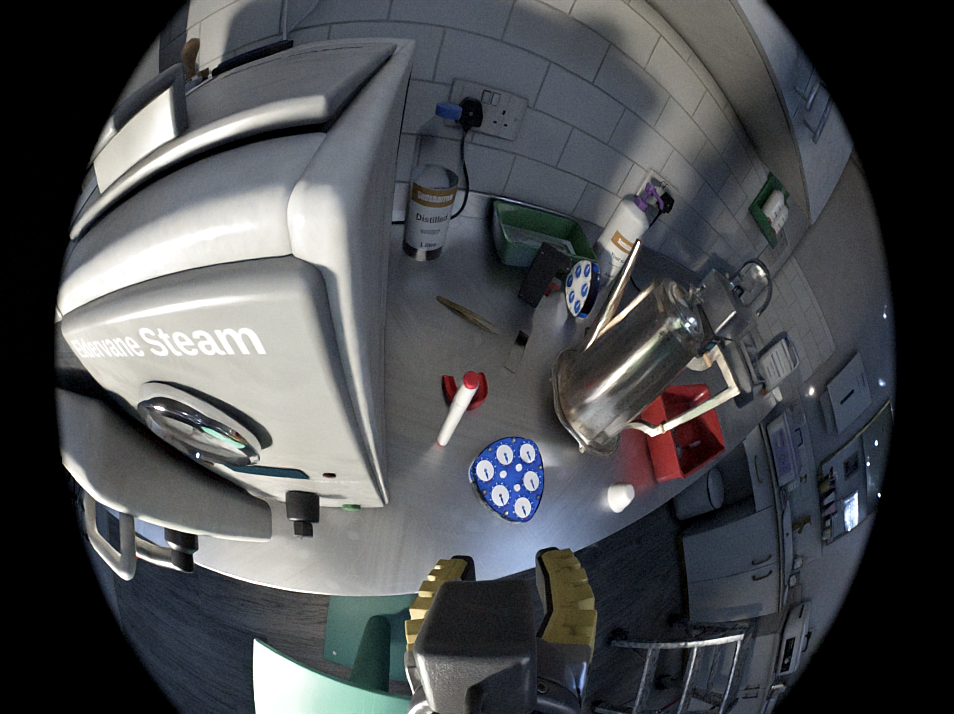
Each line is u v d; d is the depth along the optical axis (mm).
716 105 313
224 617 520
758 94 136
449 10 239
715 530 1014
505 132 442
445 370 409
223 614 525
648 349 269
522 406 419
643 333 271
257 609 634
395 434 346
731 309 517
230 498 142
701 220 640
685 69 271
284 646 602
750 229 645
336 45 84
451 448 360
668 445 400
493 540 318
